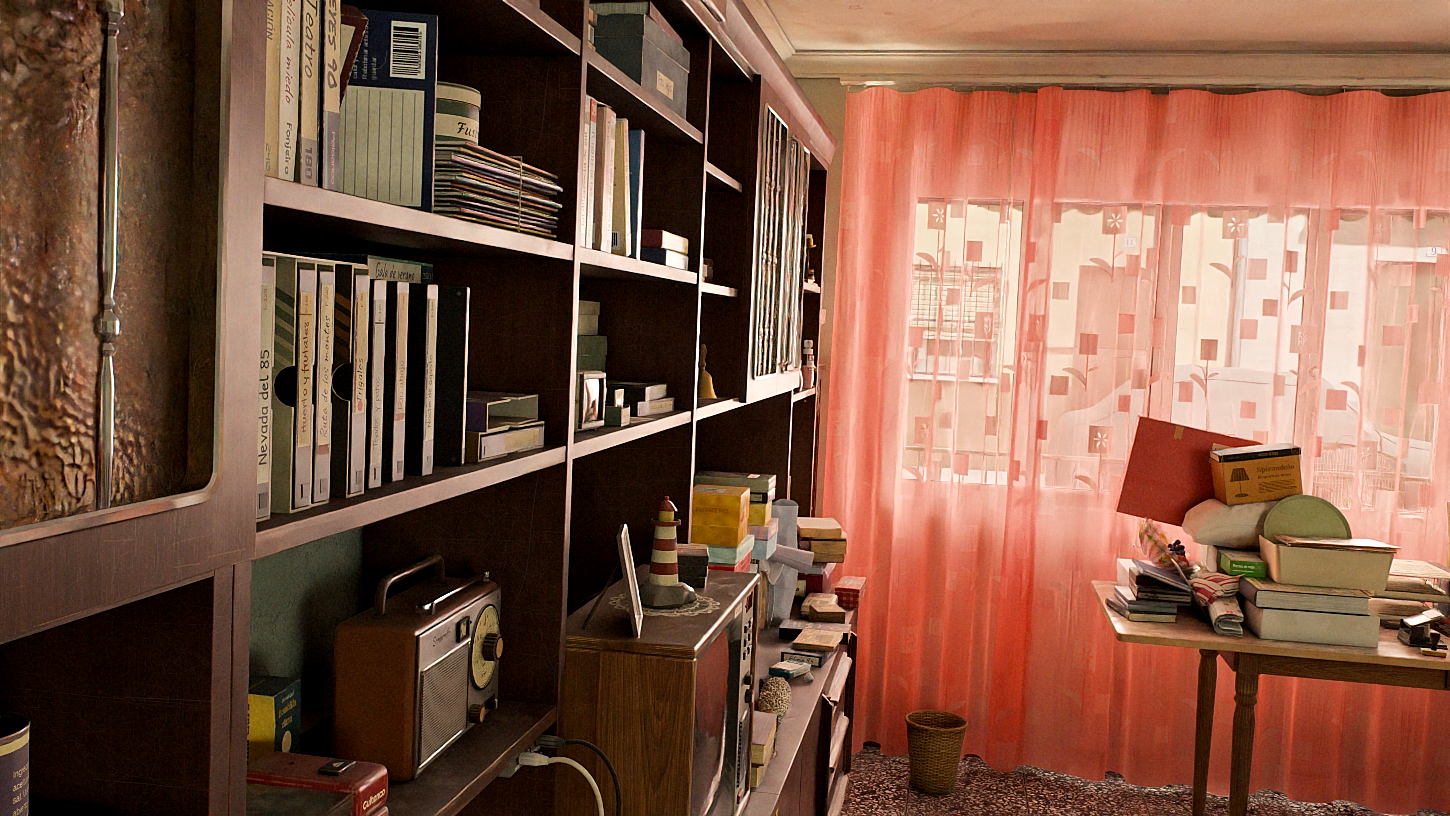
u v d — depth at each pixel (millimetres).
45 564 654
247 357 829
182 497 755
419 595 1452
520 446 1481
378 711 1302
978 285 4517
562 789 1725
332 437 1070
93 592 692
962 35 4336
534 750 1569
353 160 1193
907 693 4631
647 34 1959
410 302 1224
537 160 1573
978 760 4716
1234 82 4300
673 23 2213
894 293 4664
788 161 3184
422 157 1204
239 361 820
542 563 1598
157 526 745
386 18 1190
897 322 4672
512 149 1578
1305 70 4401
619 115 1991
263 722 1235
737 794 2139
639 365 2322
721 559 2849
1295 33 4109
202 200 780
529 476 1595
